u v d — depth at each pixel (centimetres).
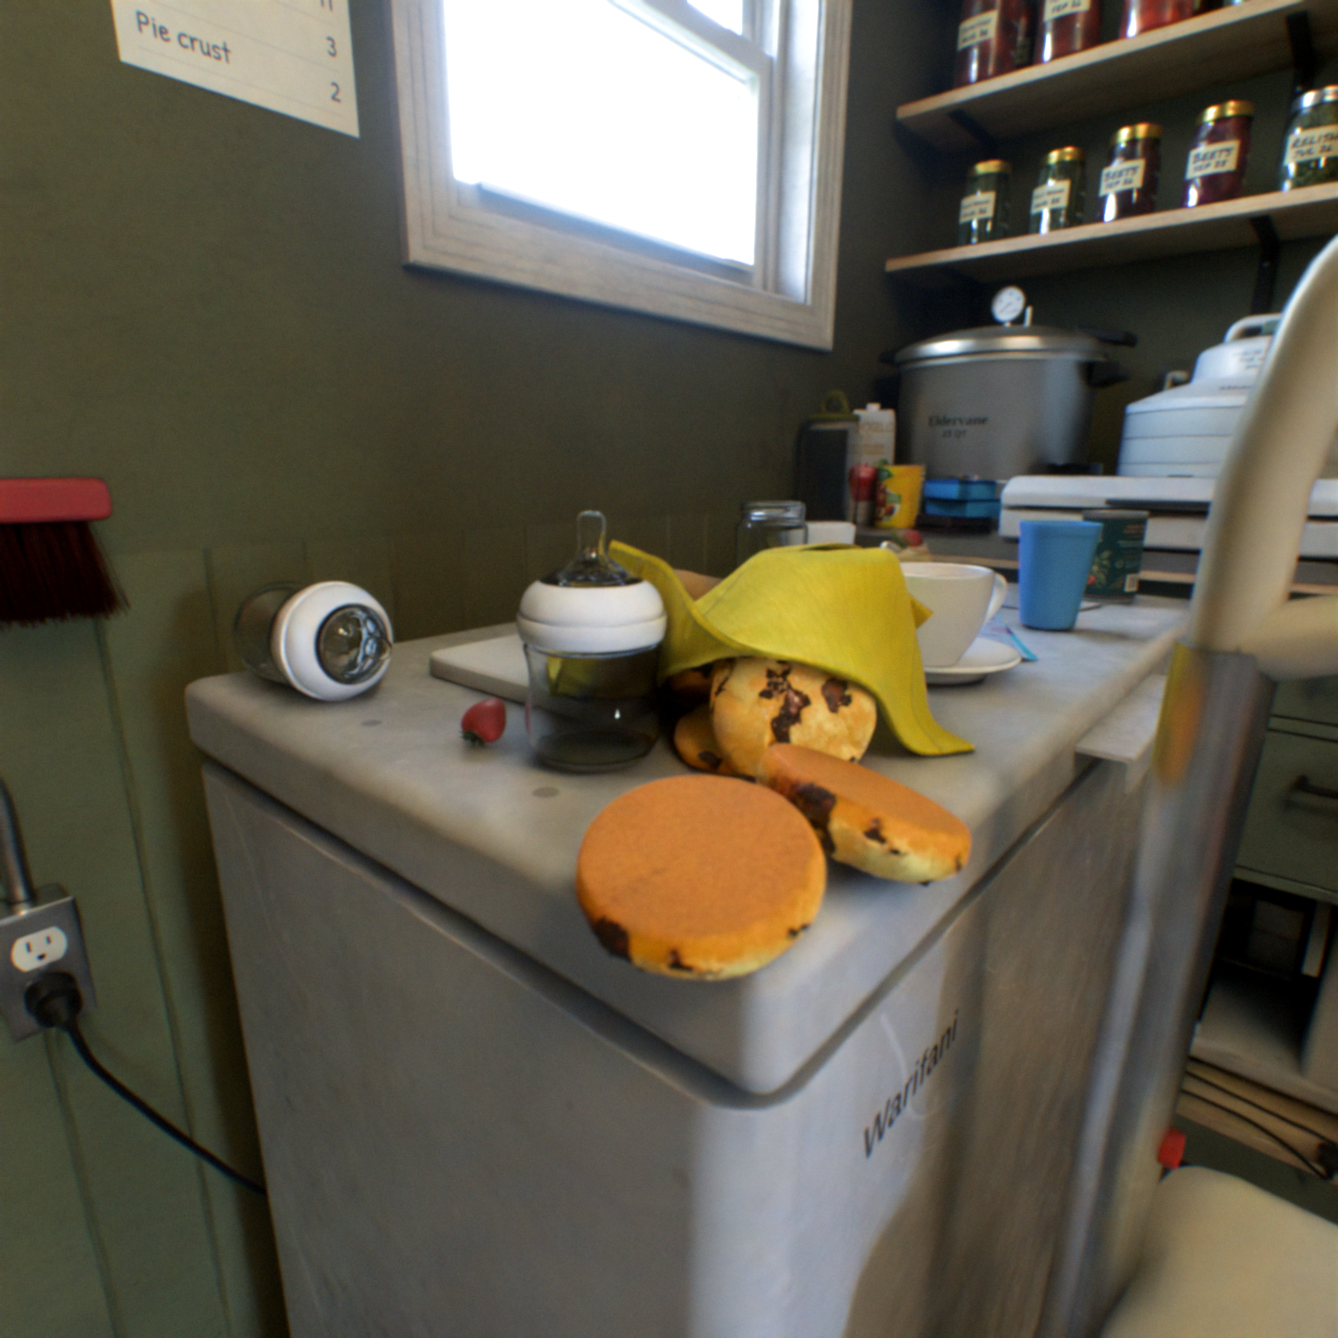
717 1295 30.1
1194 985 31.3
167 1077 74.4
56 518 55.5
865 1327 39.8
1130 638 72.5
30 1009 60.3
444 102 77.1
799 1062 27.1
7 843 60.2
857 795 28.4
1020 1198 67.3
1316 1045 106.9
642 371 105.1
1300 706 92.2
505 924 34.4
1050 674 60.1
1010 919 47.4
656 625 39.3
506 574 94.0
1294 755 93.4
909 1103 38.6
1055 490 102.9
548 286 89.0
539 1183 36.7
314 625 49.0
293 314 71.0
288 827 49.0
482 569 91.3
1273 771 95.1
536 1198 37.2
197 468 67.3
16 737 61.2
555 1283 37.6
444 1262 45.8
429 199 77.1
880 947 30.8
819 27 120.4
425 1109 43.5
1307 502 26.8
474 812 36.3
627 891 25.1
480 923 36.1
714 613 48.1
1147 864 31.1
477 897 35.5
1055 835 52.5
